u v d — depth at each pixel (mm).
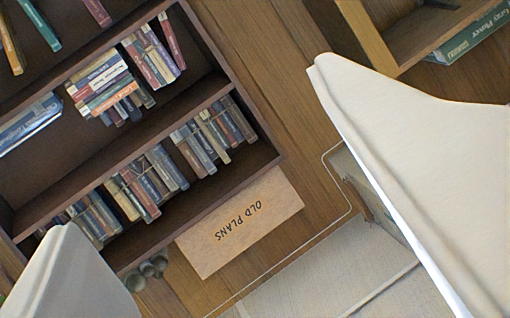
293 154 2984
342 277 2775
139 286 2643
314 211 3044
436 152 53
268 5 2859
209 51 2579
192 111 2555
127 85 2511
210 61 2762
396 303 2486
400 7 2946
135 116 2687
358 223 3018
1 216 2593
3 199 2758
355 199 2751
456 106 57
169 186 2700
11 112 2448
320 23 2836
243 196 2677
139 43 2520
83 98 2502
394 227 2624
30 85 2682
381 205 2596
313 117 2972
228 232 2691
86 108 2506
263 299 2960
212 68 2841
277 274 3054
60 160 2801
